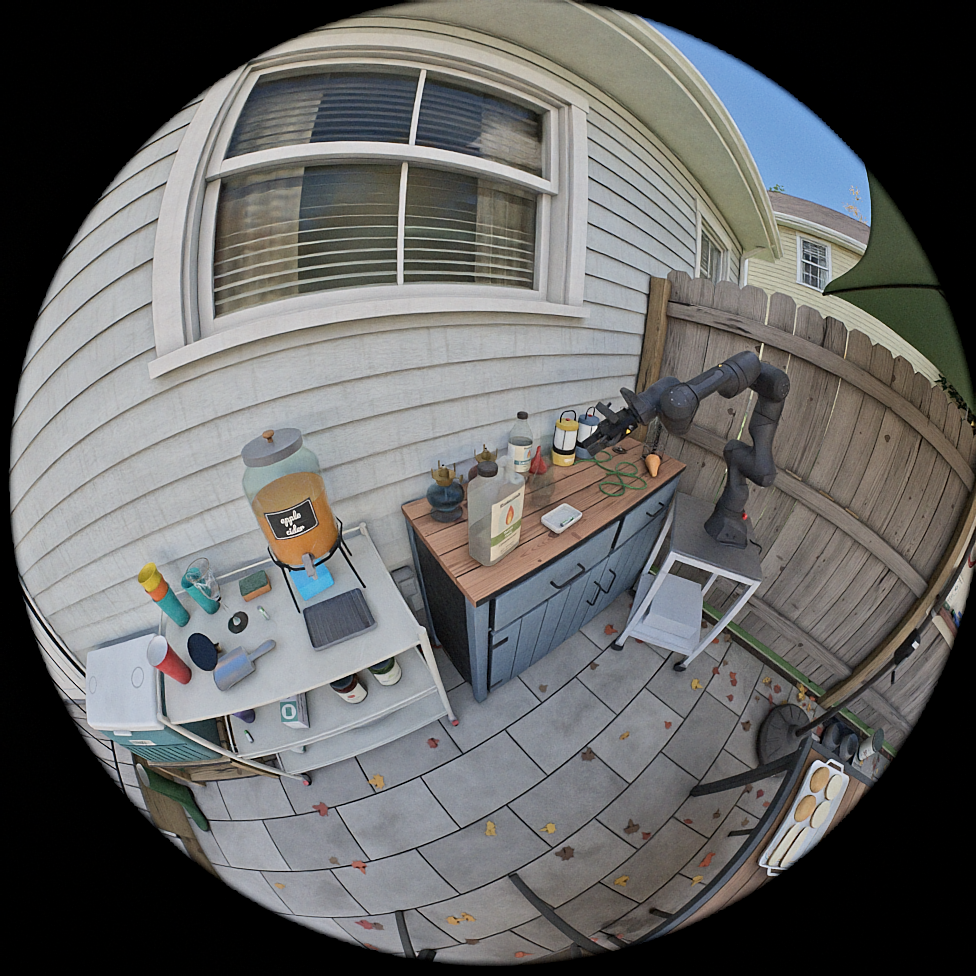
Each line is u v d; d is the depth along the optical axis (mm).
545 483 1101
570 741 980
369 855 414
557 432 1168
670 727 956
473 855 496
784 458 1003
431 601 1123
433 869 410
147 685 283
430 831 587
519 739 1002
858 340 485
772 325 854
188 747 293
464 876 391
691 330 1219
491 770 870
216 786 384
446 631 1102
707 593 1533
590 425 1193
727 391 683
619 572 1299
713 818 433
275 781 593
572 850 496
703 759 752
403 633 617
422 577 1102
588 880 331
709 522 1048
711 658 1241
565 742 978
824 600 840
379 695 740
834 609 773
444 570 825
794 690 861
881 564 519
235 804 359
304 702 645
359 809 617
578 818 641
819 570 879
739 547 953
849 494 707
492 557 738
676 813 544
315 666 507
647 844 440
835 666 673
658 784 711
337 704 683
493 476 641
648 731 965
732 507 935
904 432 363
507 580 721
